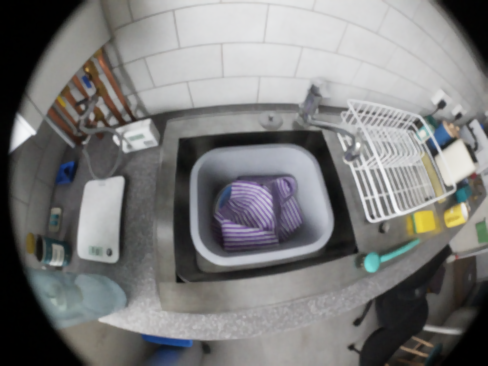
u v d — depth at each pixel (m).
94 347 0.225
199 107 0.483
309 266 0.341
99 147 0.393
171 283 0.284
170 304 0.264
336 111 0.541
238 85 0.434
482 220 0.789
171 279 0.288
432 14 0.138
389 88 0.456
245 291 0.298
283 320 0.278
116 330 0.418
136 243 0.307
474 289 0.860
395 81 0.421
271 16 0.258
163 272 0.291
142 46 0.250
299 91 0.479
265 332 0.264
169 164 0.393
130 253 0.295
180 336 0.237
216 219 0.448
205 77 0.388
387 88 0.457
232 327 0.263
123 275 0.270
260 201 0.491
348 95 0.500
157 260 0.299
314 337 0.916
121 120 0.377
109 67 0.255
